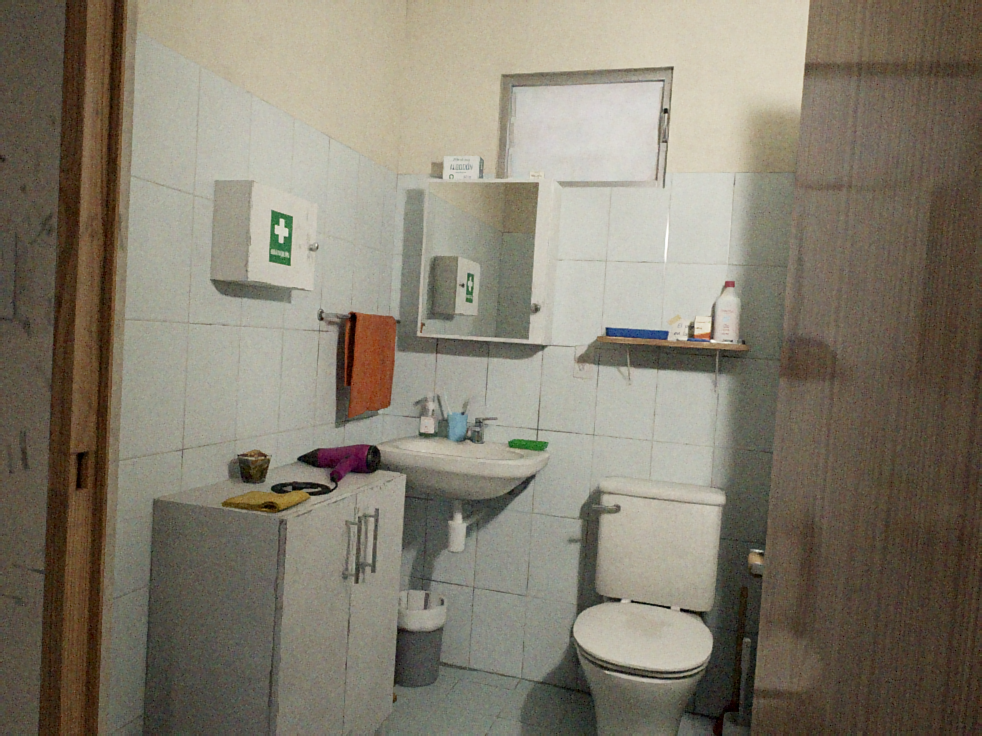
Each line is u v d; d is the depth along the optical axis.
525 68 2.635
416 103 2.759
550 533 2.647
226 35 1.818
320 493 1.835
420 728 2.305
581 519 2.613
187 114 1.711
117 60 0.981
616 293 2.559
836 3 0.539
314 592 1.730
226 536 1.641
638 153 2.577
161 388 1.696
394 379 2.812
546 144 2.682
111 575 1.092
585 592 2.615
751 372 2.436
